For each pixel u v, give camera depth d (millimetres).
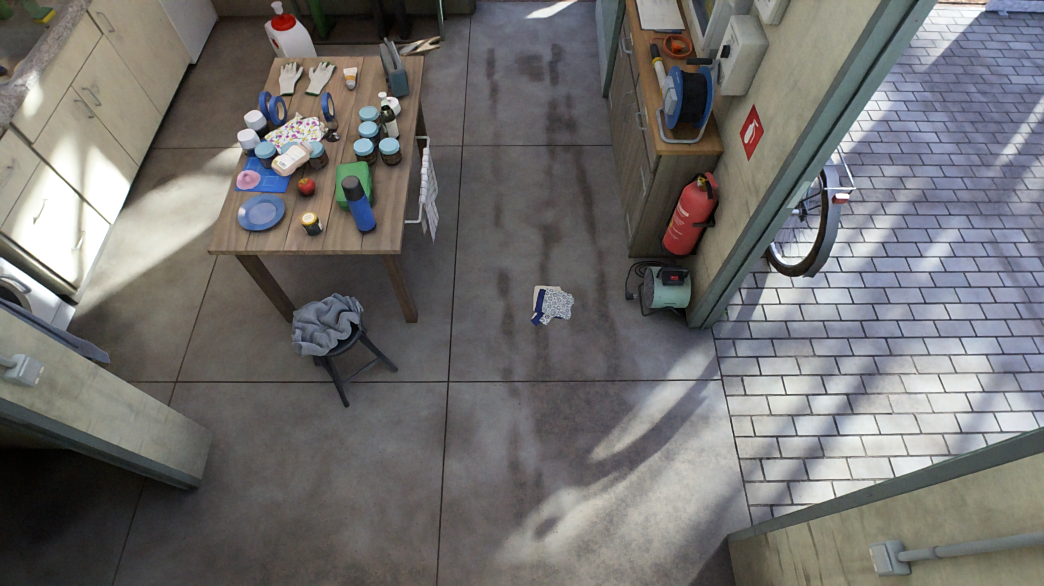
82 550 2222
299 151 2194
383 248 2124
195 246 3025
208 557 2216
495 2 4235
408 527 2282
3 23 2634
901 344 2724
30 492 2339
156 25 3338
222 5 4068
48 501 2321
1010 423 2511
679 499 2342
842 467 2411
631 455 2439
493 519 2299
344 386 2604
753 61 1923
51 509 2304
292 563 2207
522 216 3138
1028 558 913
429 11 4137
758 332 2760
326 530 2274
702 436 2483
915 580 1182
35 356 1534
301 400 2567
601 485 2372
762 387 2606
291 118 2501
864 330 2767
